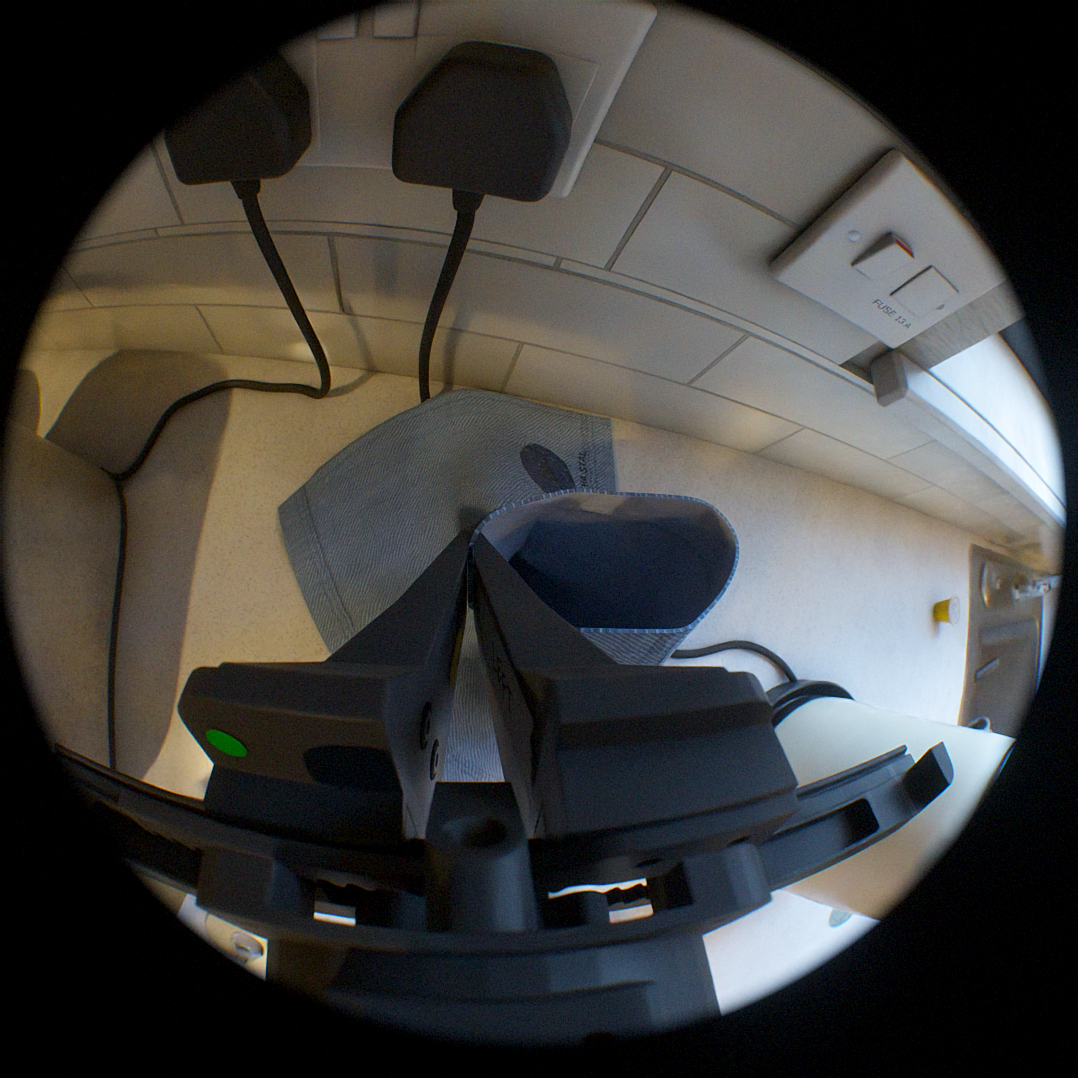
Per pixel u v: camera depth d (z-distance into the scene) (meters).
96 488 0.195
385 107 0.099
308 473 0.274
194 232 0.152
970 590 0.418
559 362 0.266
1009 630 0.581
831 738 0.230
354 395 0.290
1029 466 0.247
